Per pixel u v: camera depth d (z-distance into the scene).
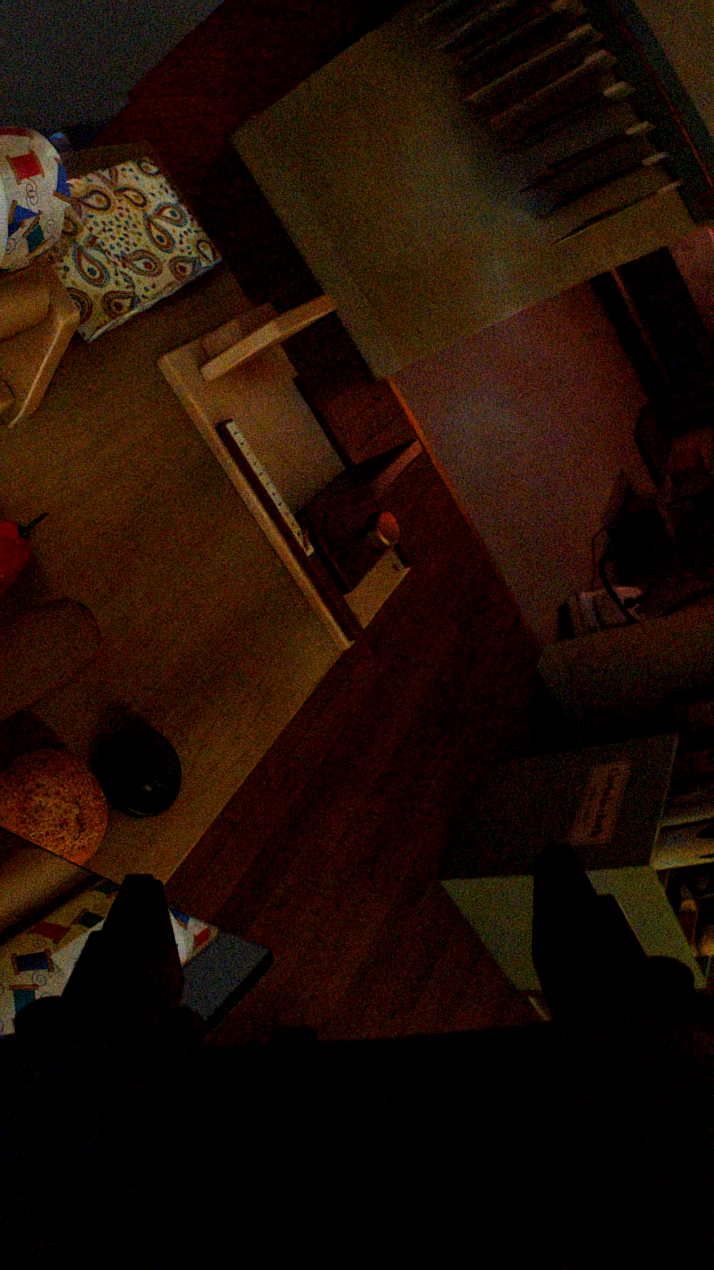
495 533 2.751
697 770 1.938
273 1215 0.063
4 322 0.383
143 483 0.572
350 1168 0.068
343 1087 0.080
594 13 1.500
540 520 3.088
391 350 2.302
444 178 1.940
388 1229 0.061
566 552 3.220
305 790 1.745
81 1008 0.114
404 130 1.898
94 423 0.546
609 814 1.894
